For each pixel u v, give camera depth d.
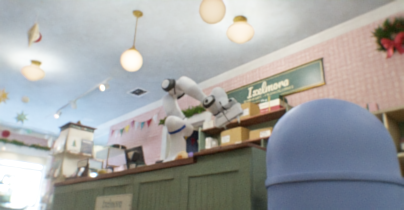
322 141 1.011
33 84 5.283
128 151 2.804
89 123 7.220
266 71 4.145
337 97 3.332
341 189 0.945
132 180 2.014
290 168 1.050
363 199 0.928
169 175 1.754
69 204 2.610
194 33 3.730
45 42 4.035
